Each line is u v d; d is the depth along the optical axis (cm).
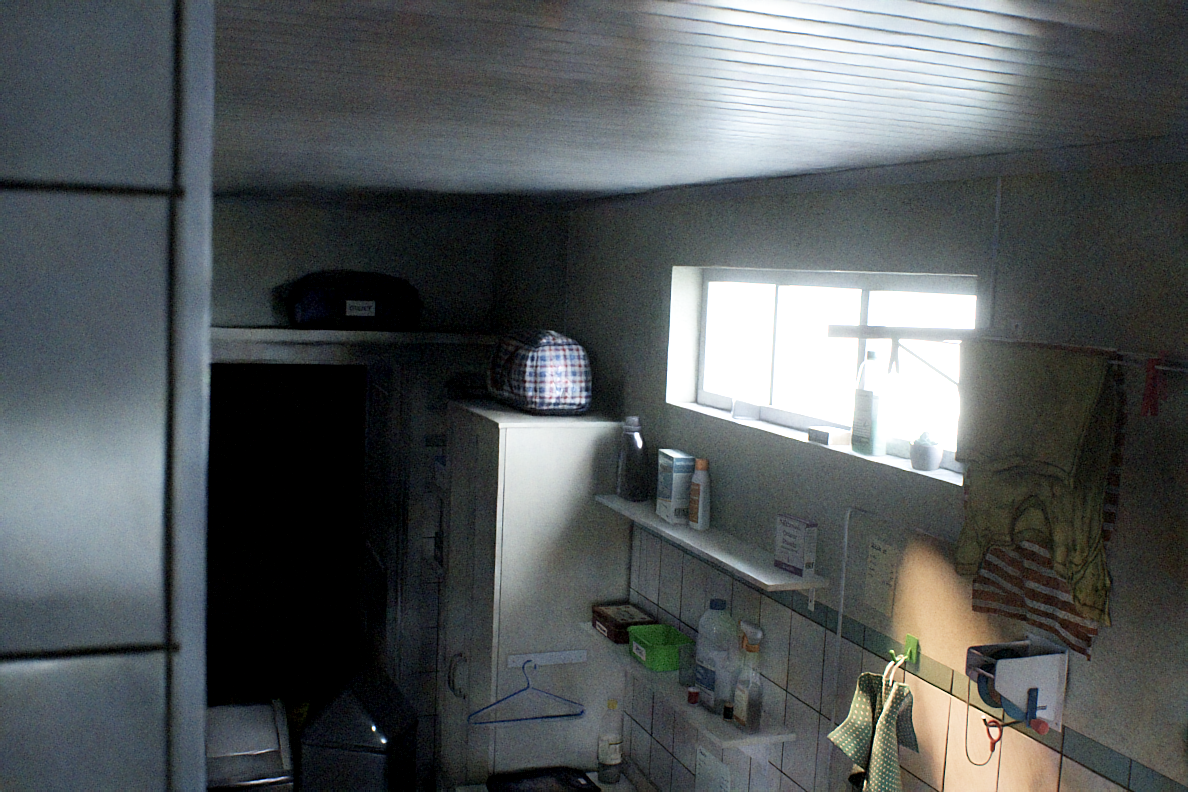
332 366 716.4
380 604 573.5
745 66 143.3
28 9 50.9
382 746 470.2
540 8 116.4
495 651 378.7
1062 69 134.8
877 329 210.4
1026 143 204.3
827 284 301.7
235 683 713.5
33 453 52.8
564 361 391.2
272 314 512.1
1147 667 191.7
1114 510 179.9
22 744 53.8
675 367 367.6
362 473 726.3
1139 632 193.4
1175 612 186.5
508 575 377.4
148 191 53.5
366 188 415.1
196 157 53.7
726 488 330.4
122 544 54.5
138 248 53.4
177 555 55.4
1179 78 135.8
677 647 335.6
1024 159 217.2
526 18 121.4
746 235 320.6
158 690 55.6
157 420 54.5
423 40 135.7
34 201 51.8
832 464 280.7
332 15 123.6
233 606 710.5
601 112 191.1
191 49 53.1
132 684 55.2
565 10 116.8
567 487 381.2
